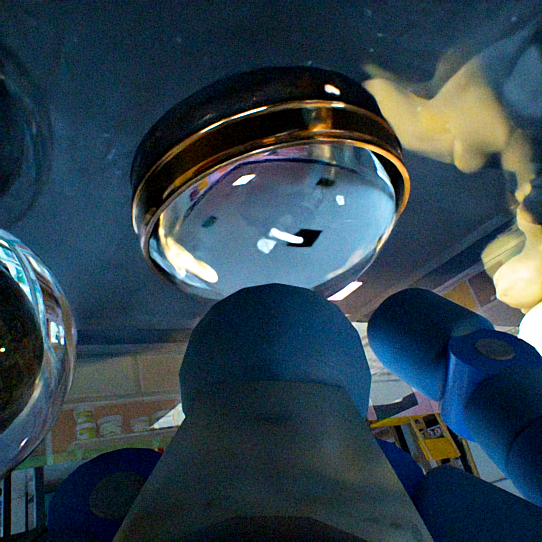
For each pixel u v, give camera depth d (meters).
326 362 0.054
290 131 0.152
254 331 0.054
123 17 0.135
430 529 0.072
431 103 0.190
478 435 0.101
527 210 0.281
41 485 2.958
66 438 0.443
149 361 0.341
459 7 0.158
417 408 0.716
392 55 0.166
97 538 0.070
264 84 0.163
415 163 0.219
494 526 0.071
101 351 0.308
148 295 0.263
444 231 0.279
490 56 0.177
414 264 0.307
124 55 0.144
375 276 0.309
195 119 0.168
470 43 0.170
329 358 0.054
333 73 0.166
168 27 0.140
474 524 0.071
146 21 0.137
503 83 0.190
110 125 0.163
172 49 0.145
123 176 0.184
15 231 0.196
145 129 0.167
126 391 0.380
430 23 0.160
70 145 0.166
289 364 0.052
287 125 0.153
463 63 0.177
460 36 0.167
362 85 0.174
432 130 0.203
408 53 0.167
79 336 0.284
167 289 0.262
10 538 2.799
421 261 0.306
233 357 0.053
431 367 0.112
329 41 0.155
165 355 0.338
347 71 0.167
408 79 0.177
